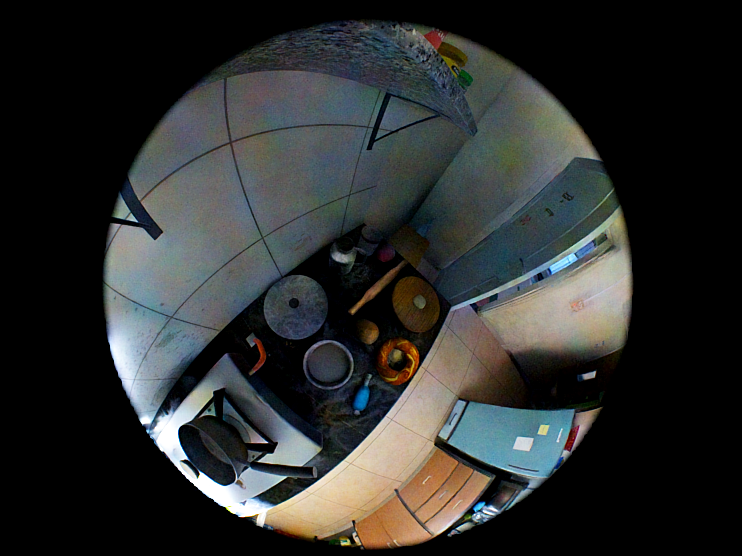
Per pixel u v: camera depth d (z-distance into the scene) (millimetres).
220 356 300
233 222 191
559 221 317
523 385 1581
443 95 61
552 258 317
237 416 188
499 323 1605
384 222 971
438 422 1069
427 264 1901
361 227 677
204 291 210
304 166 226
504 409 674
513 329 1458
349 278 550
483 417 783
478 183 923
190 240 130
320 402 349
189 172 69
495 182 809
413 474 705
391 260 644
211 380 201
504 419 596
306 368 339
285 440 204
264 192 204
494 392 1374
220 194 135
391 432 948
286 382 346
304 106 116
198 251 155
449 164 978
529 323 1217
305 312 393
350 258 463
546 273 1875
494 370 1529
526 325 1264
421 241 1109
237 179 143
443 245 1613
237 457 87
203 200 115
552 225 366
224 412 178
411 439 940
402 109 224
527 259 489
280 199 247
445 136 500
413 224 1712
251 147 120
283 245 365
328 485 535
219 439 89
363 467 718
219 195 135
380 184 526
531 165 484
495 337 1771
